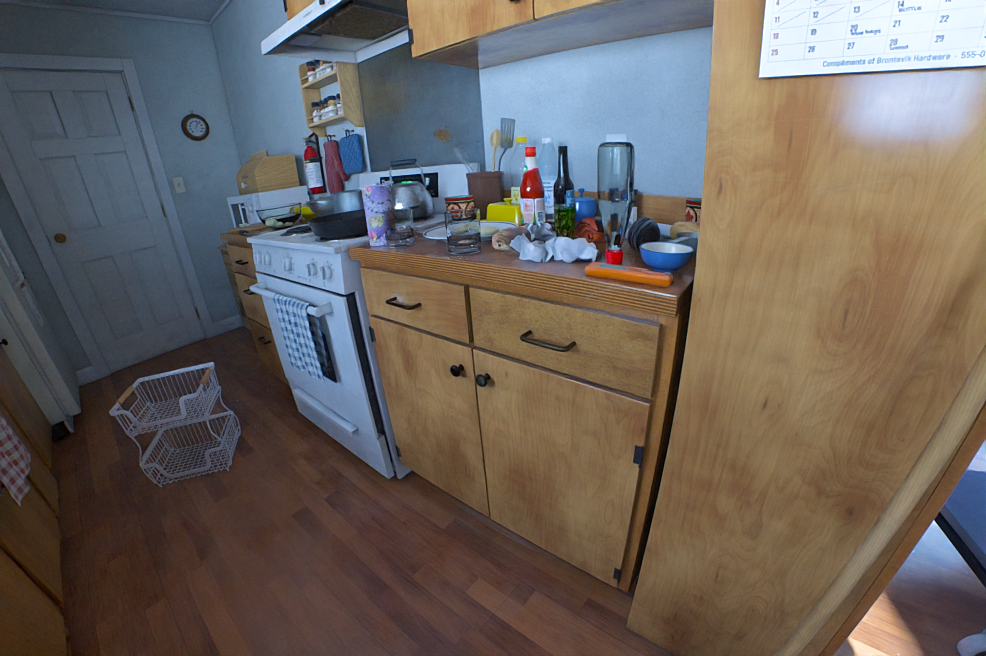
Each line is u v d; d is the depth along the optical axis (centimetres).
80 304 229.6
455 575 114.0
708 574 72.5
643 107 104.9
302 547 123.5
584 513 91.2
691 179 104.8
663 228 101.9
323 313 118.7
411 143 166.1
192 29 239.5
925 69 31.4
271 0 191.6
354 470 158.5
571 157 125.0
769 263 48.1
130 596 104.3
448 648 93.8
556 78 116.9
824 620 47.7
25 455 102.4
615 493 82.7
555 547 103.7
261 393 217.7
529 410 89.8
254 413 198.9
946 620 83.6
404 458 140.0
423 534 128.7
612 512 85.3
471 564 117.4
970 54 28.4
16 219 195.2
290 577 112.9
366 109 175.8
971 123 30.7
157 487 148.4
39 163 197.6
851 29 33.1
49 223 207.9
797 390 51.1
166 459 160.5
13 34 174.4
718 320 55.3
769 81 40.3
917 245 37.0
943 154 32.9
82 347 235.1
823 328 46.4
